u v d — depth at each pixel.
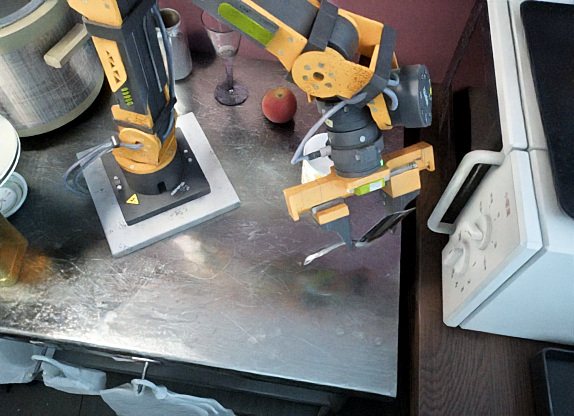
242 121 0.887
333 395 0.896
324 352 0.676
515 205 0.493
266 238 0.765
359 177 0.545
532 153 0.525
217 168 0.810
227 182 0.796
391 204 0.588
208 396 1.263
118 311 0.698
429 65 0.929
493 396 0.652
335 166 0.559
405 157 0.572
